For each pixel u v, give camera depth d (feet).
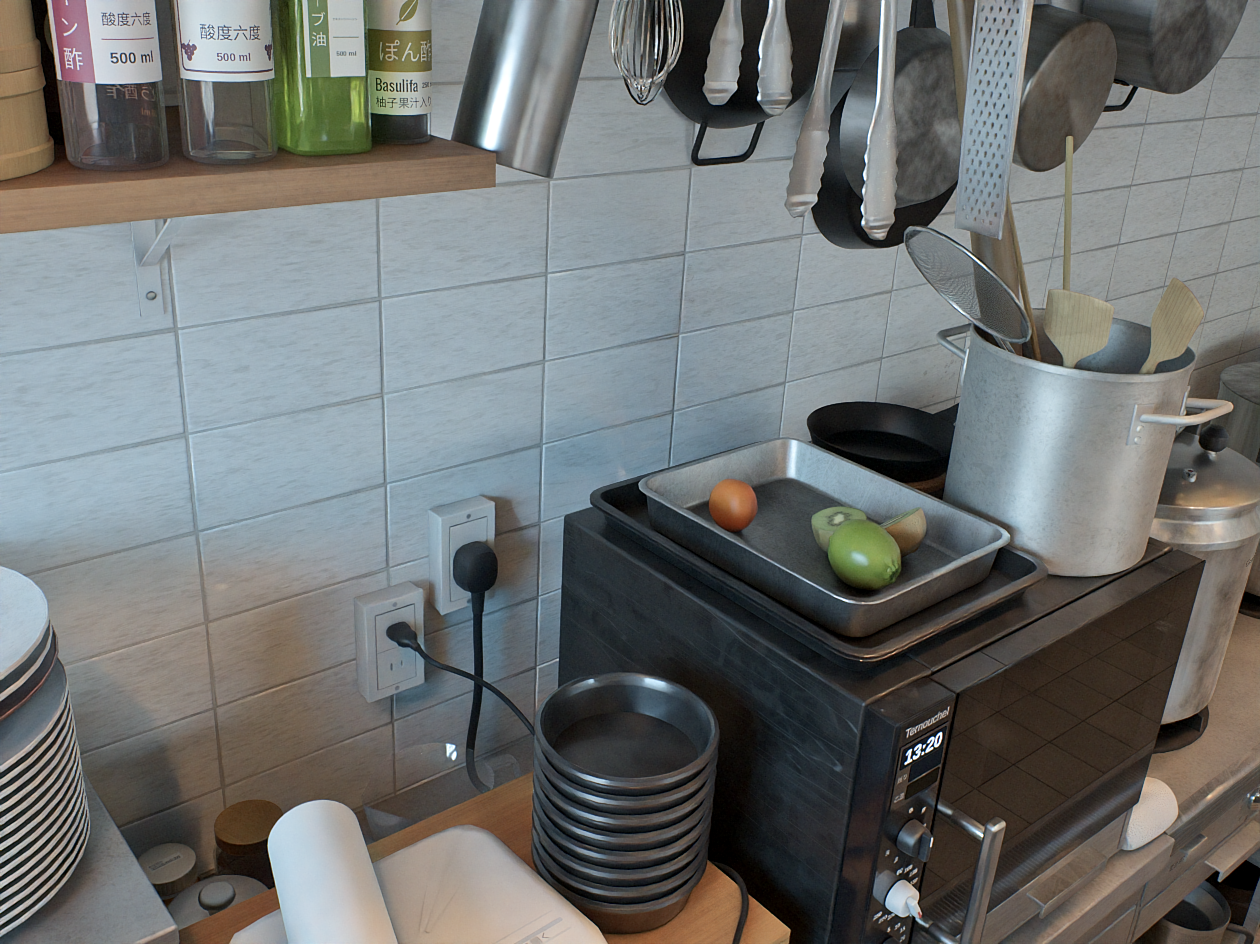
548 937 3.020
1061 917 4.235
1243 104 7.095
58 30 2.292
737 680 3.527
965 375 3.972
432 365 4.077
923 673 3.289
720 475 4.160
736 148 4.623
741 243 4.826
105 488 3.498
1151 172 6.685
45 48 2.533
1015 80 2.136
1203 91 6.743
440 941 3.001
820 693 3.262
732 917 3.386
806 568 3.739
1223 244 7.560
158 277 3.375
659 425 4.880
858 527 3.570
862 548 3.529
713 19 4.002
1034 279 6.298
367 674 4.239
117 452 3.484
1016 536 3.836
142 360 3.437
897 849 3.296
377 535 4.176
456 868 3.230
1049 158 5.371
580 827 3.148
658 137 4.359
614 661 4.011
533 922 3.073
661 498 3.810
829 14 2.369
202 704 3.959
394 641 4.198
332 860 2.924
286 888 2.910
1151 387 3.592
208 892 3.531
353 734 4.416
